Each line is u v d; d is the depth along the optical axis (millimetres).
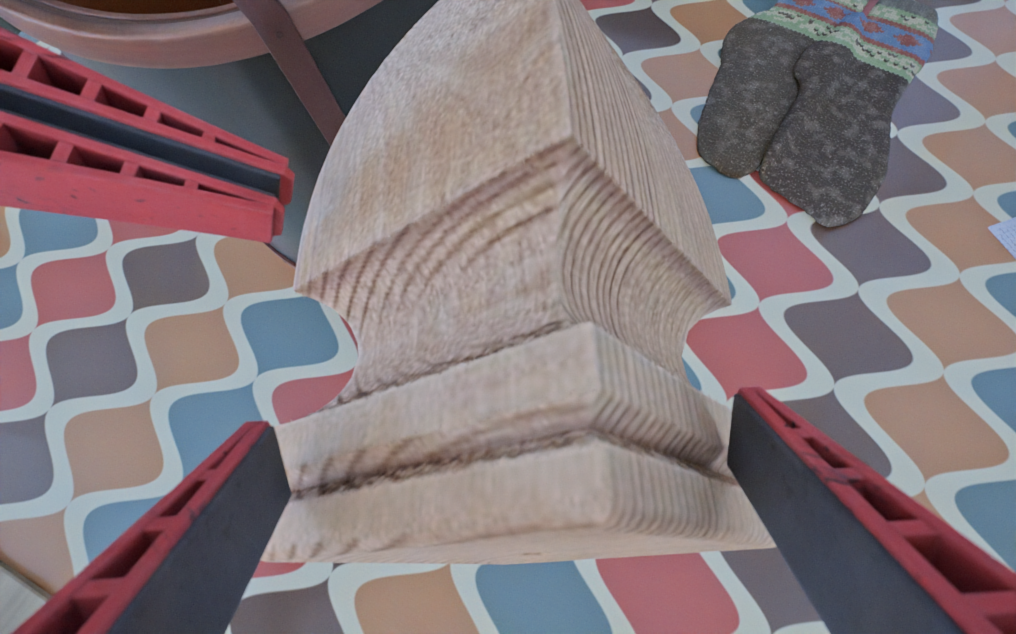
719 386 466
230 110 286
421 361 105
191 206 108
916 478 426
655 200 112
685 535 79
